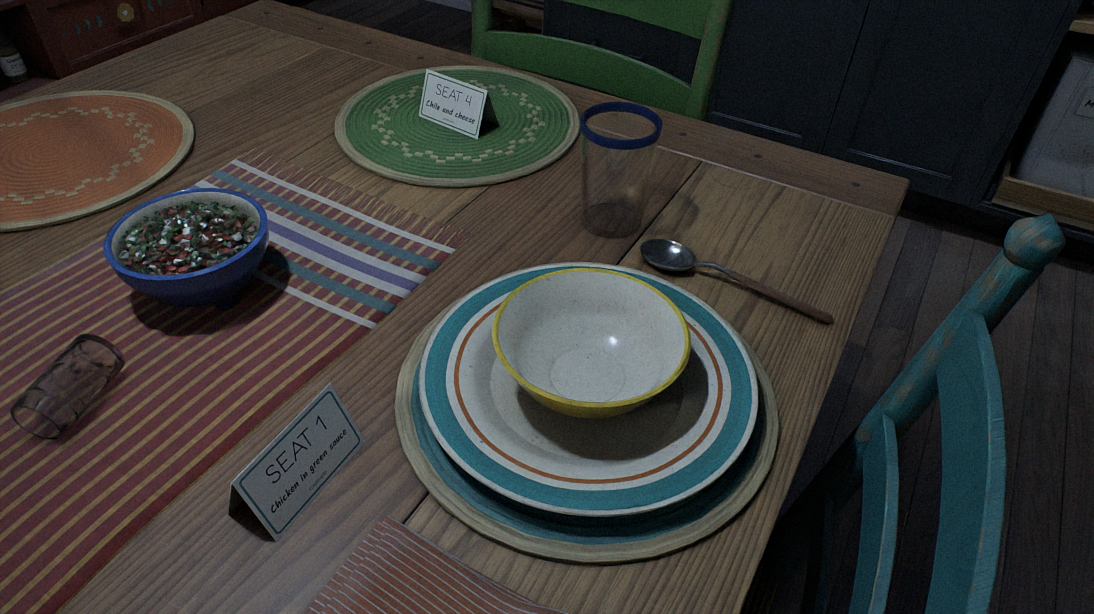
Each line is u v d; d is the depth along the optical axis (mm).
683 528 480
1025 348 1693
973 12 1688
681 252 698
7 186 753
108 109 879
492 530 476
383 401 560
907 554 1298
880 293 1826
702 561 469
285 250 692
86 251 683
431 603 438
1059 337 1724
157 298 589
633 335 574
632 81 1107
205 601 441
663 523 482
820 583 610
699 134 880
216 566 458
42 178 766
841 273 689
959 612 352
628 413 544
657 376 534
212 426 536
